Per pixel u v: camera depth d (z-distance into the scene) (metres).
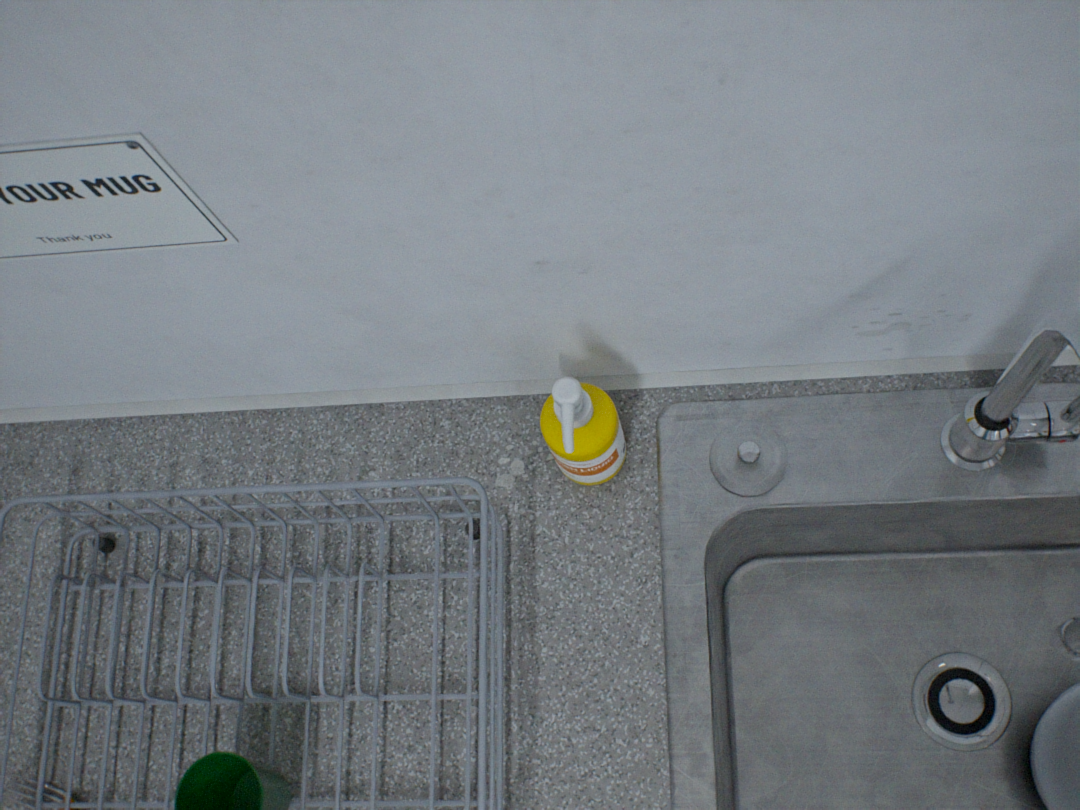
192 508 0.981
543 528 1.016
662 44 0.574
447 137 0.656
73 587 1.041
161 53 0.578
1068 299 0.887
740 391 1.028
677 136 0.657
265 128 0.645
